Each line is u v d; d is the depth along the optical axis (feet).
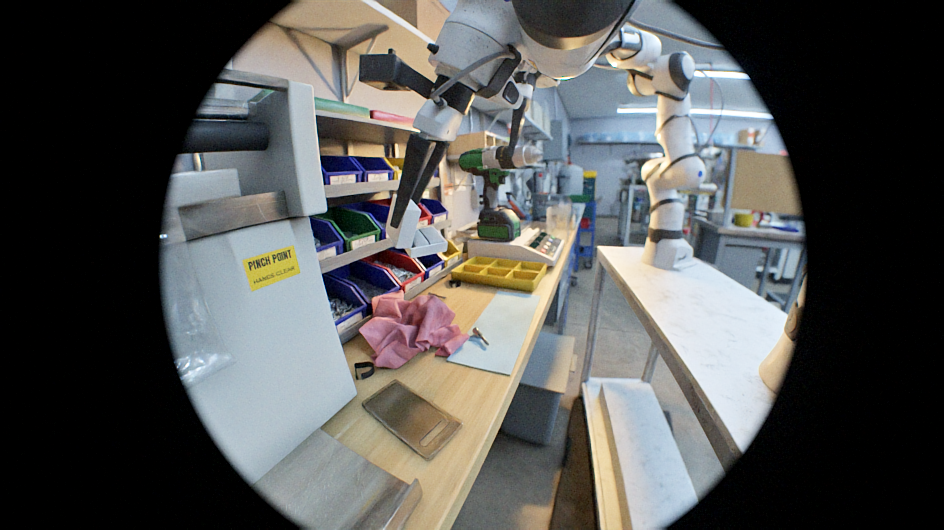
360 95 2.610
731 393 1.010
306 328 0.948
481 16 0.727
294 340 0.898
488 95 0.933
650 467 2.428
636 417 3.146
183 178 0.394
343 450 0.892
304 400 0.933
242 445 0.679
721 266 5.618
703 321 1.648
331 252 1.675
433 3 2.342
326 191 1.689
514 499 2.906
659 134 2.458
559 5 0.488
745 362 1.184
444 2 3.696
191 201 0.416
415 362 1.536
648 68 2.064
